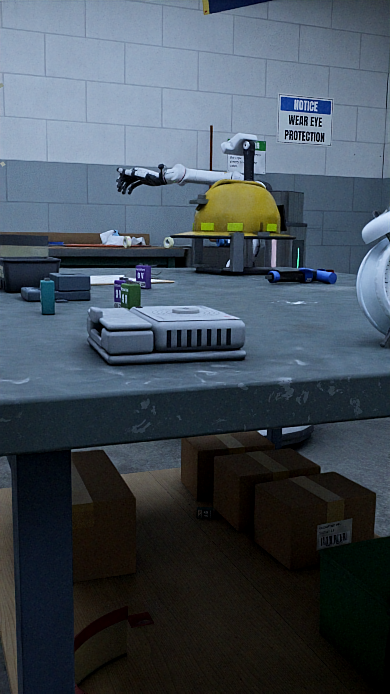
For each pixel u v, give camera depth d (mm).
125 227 3979
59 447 474
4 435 459
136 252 3403
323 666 1226
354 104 4397
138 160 3944
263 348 674
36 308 989
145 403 492
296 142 4285
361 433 3366
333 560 1262
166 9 3869
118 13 3777
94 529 1501
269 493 1638
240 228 1819
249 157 2914
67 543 519
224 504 1847
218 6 3971
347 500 1613
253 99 4141
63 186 3813
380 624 1141
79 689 1005
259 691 1156
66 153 3791
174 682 1176
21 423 462
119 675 1193
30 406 462
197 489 1967
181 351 598
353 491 1657
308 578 1538
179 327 588
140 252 3411
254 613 1393
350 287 1466
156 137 3961
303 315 951
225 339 601
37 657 524
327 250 4489
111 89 3827
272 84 4171
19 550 507
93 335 644
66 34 3697
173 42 3912
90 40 3746
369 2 4323
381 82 4443
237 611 1400
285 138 4253
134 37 3829
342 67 4327
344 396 554
